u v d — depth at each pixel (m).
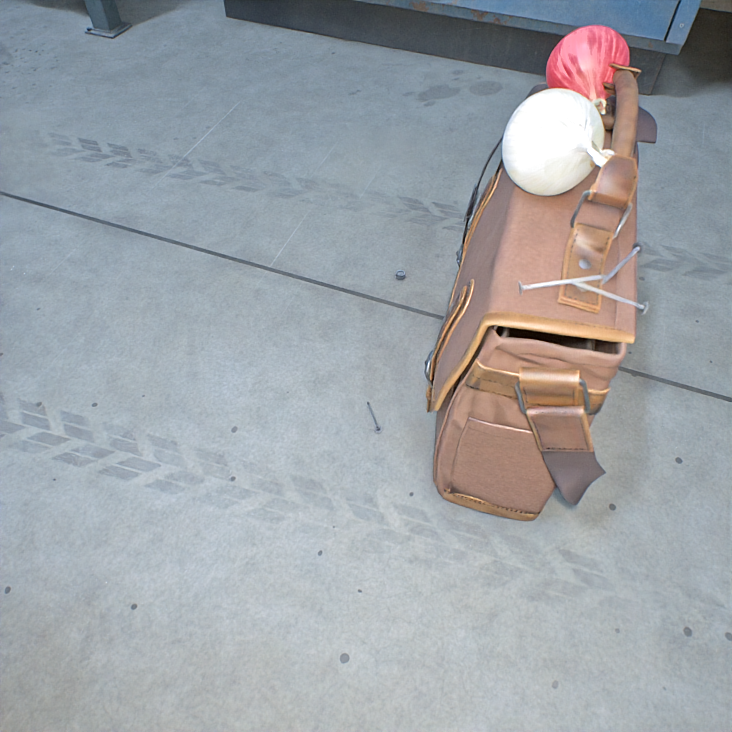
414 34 1.343
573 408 0.468
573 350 0.444
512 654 0.593
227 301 0.886
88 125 1.176
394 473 0.714
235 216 1.007
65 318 0.863
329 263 0.938
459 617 0.614
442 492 0.674
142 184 1.060
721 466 0.723
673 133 1.172
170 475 0.711
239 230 0.985
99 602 0.621
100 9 1.371
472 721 0.557
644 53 1.205
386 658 0.590
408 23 1.330
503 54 1.305
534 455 0.558
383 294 0.897
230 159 1.108
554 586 0.634
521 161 0.489
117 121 1.185
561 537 0.667
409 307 0.882
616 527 0.675
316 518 0.679
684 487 0.706
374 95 1.254
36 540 0.661
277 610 0.617
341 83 1.283
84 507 0.685
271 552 0.654
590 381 0.465
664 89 1.277
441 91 1.266
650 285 0.913
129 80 1.285
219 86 1.272
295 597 0.625
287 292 0.898
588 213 0.522
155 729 0.552
